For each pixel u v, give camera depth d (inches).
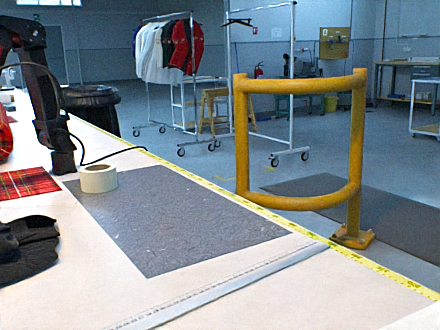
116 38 645.12
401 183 150.41
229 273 24.85
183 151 197.10
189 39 193.57
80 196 38.73
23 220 29.88
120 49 651.71
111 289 23.59
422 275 91.22
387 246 104.62
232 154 198.39
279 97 278.85
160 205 35.87
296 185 151.27
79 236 30.46
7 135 50.39
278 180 158.23
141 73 207.99
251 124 272.16
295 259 25.95
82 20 614.91
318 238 28.89
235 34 272.16
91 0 615.46
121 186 41.19
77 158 52.63
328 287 23.10
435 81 205.39
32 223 30.87
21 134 69.29
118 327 20.05
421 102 289.98
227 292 22.69
